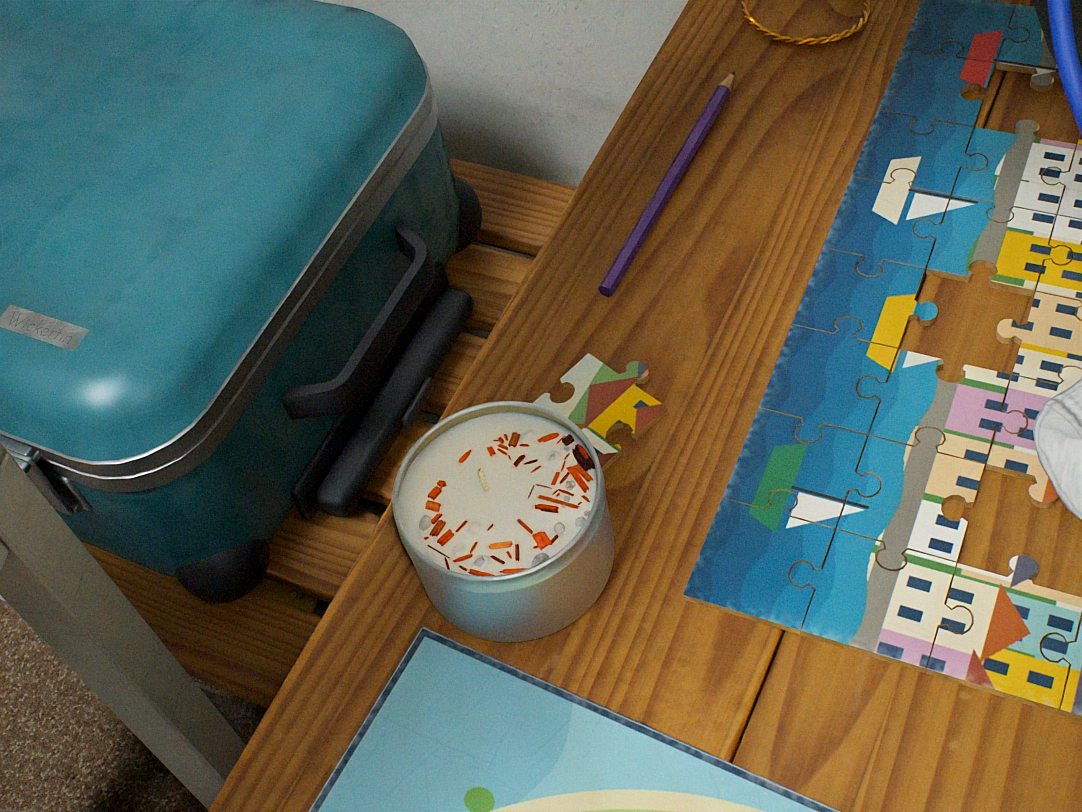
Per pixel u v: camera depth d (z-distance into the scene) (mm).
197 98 869
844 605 493
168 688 746
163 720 747
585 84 1050
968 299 570
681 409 561
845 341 562
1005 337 551
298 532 919
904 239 589
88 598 660
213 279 776
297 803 487
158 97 876
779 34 686
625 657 500
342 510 892
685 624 503
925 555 500
